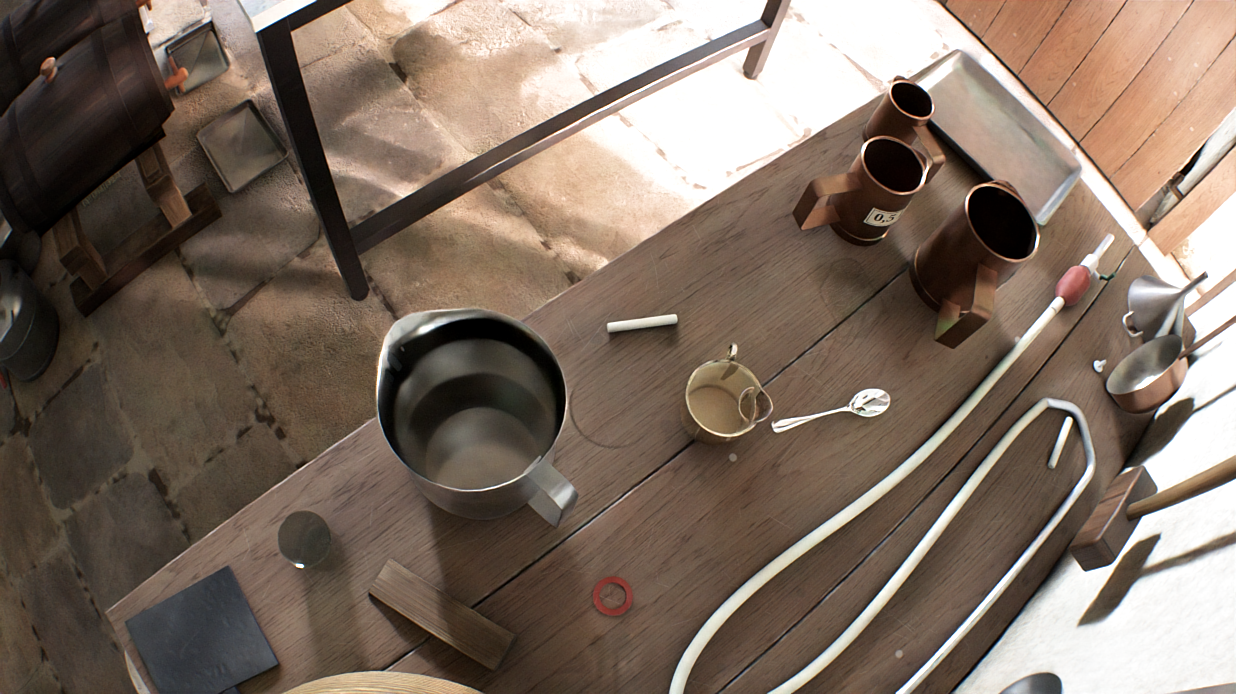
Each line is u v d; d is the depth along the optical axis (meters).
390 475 0.721
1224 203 1.838
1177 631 0.428
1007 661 0.670
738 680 0.689
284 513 0.689
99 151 1.233
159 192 1.436
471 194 1.839
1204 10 1.487
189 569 0.648
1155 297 0.904
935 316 0.878
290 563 0.671
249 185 1.767
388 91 1.932
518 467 0.739
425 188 1.574
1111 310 0.930
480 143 1.901
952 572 0.757
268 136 1.827
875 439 0.806
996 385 0.854
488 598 0.690
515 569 0.704
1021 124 1.036
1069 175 1.011
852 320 0.859
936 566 0.758
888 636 0.722
